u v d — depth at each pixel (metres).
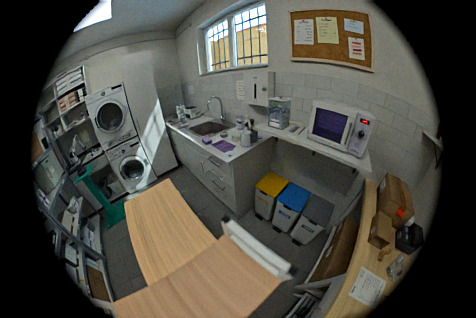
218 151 1.025
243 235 0.252
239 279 0.225
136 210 0.702
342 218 0.894
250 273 0.238
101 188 1.398
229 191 1.192
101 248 0.780
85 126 1.163
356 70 0.476
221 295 0.189
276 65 0.878
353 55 0.428
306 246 1.051
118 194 1.589
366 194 0.562
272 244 1.139
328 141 0.605
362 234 0.374
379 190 0.515
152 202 0.775
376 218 0.368
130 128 1.442
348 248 0.581
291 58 0.742
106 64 1.051
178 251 0.510
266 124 0.931
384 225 0.302
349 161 0.500
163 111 2.216
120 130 1.336
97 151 1.266
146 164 1.792
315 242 1.064
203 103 1.906
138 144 1.611
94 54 0.776
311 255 0.953
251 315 0.540
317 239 1.087
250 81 1.009
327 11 0.349
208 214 1.505
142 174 1.768
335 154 0.558
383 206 0.381
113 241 0.983
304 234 0.996
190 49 1.538
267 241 1.175
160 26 1.239
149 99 1.491
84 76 0.730
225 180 1.148
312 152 0.989
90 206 1.142
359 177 0.728
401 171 0.421
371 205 0.486
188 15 1.155
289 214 1.044
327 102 0.526
